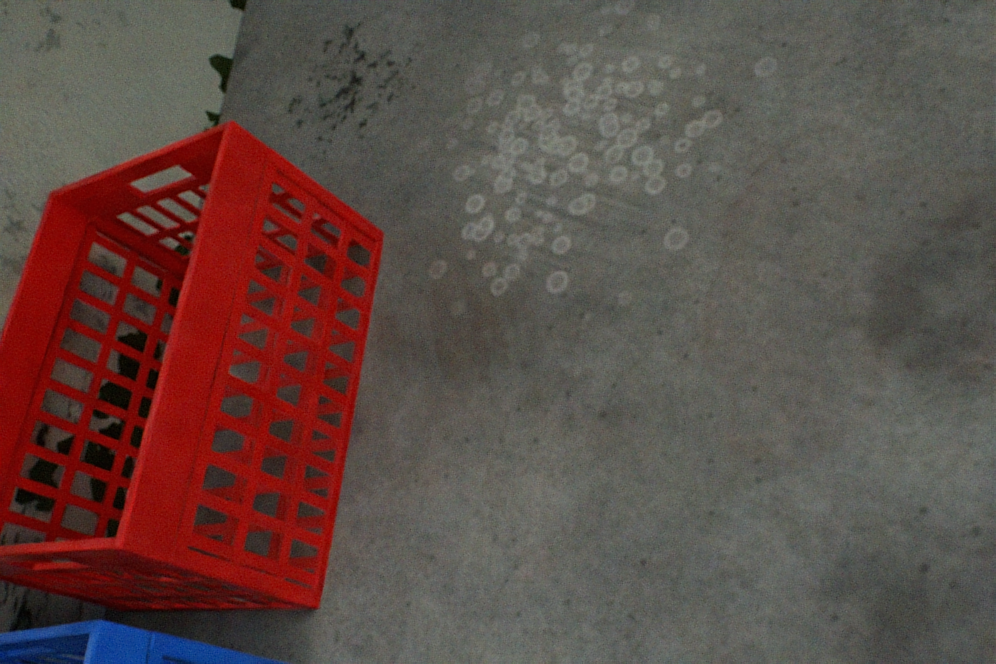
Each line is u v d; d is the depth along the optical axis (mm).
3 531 1285
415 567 1109
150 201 1354
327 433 1225
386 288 1328
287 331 1196
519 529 1053
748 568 898
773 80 1109
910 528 835
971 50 987
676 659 901
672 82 1193
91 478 1404
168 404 1035
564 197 1214
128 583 1158
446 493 1128
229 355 1113
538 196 1240
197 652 1015
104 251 1504
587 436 1053
